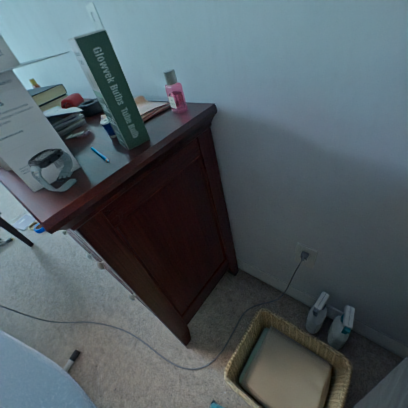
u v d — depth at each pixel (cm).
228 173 75.9
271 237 84.1
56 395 27.0
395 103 37.2
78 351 103.7
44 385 28.1
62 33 84.2
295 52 41.3
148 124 57.1
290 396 71.3
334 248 67.2
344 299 80.4
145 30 59.4
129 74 75.0
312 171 55.1
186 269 80.3
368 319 79.1
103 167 44.6
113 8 61.4
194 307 92.8
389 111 38.3
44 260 157.3
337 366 72.8
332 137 46.9
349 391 76.1
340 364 70.7
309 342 75.7
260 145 60.0
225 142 67.4
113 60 38.9
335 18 35.2
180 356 94.8
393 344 77.8
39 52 106.1
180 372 90.6
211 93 59.0
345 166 49.1
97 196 40.4
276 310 99.7
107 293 125.9
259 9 40.6
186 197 67.6
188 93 64.0
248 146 62.8
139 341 103.0
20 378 29.4
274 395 72.3
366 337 85.3
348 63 37.6
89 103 78.5
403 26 31.5
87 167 46.3
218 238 91.7
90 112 74.7
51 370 29.3
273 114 51.9
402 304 64.7
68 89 112.1
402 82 35.1
